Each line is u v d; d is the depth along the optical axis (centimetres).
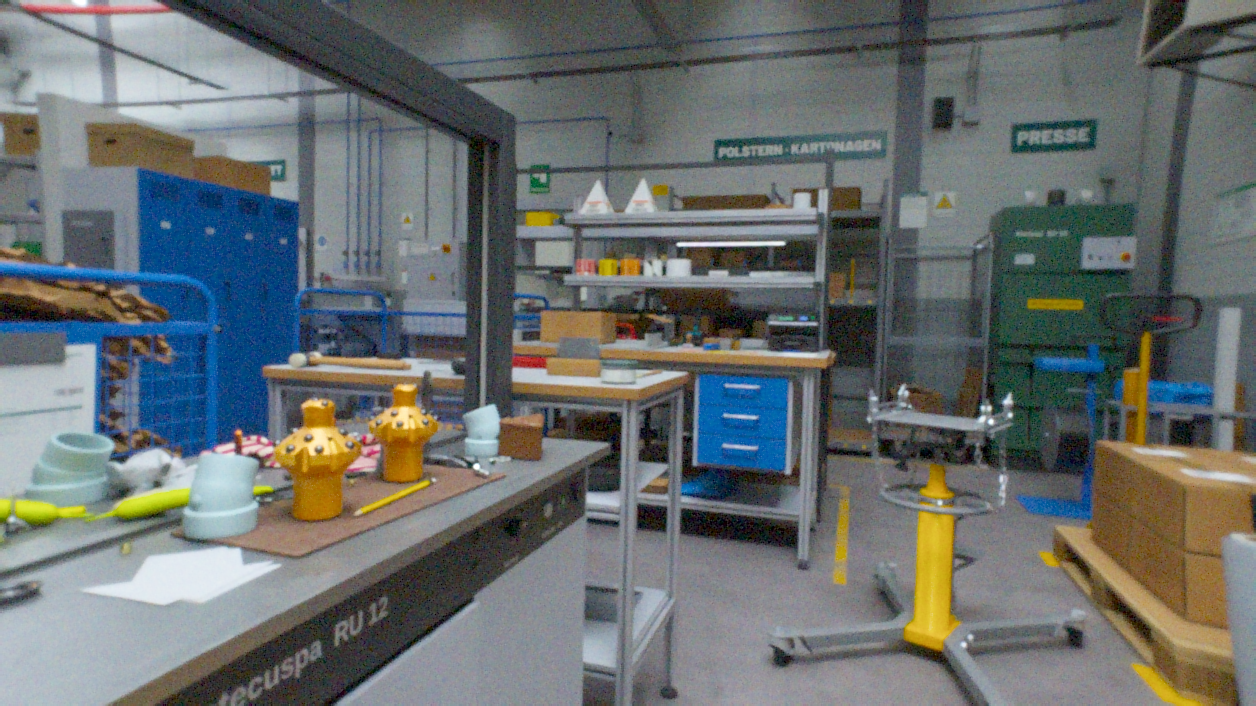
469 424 127.6
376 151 771.2
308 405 85.6
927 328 611.3
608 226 390.2
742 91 652.2
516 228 424.5
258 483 104.6
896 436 545.6
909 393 560.8
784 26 639.4
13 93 917.1
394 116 763.1
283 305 505.3
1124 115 564.4
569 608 135.6
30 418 138.6
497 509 97.7
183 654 53.7
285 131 806.1
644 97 680.0
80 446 96.0
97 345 148.1
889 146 616.1
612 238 418.7
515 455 125.1
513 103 721.1
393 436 102.2
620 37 685.3
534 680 121.5
